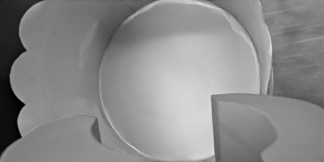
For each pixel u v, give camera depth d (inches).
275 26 13.82
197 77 14.41
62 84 13.29
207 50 14.39
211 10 14.49
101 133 14.31
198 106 14.32
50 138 4.08
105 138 14.27
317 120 3.66
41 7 11.45
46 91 12.44
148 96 14.90
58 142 3.85
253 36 13.08
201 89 14.33
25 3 13.93
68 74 13.64
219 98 5.39
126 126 15.13
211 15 14.48
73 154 3.45
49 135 4.25
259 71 13.82
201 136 14.24
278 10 13.83
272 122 3.73
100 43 14.92
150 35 15.05
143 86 14.98
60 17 12.39
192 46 14.57
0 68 11.76
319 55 13.32
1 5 12.46
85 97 14.49
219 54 14.26
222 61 14.21
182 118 14.46
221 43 14.28
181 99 14.52
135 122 15.01
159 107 14.74
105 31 14.85
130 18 15.39
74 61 13.91
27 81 11.65
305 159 2.95
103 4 13.75
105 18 14.43
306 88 13.38
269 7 13.93
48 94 12.51
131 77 15.15
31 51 11.71
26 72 11.62
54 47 12.68
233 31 14.20
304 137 3.32
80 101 14.12
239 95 5.55
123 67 15.29
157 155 14.72
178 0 14.88
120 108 15.23
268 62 9.77
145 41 15.09
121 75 15.29
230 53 14.16
